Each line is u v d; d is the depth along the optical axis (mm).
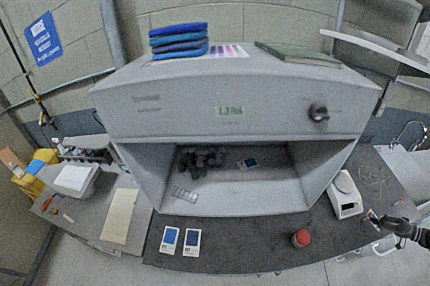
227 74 244
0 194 602
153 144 591
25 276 626
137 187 849
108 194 802
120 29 495
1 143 651
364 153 810
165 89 263
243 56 324
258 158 816
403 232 287
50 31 445
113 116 300
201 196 665
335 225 521
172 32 299
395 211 472
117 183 867
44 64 552
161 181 658
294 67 265
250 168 769
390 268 735
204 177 742
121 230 636
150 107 287
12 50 404
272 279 998
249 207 614
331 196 603
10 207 677
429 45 363
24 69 508
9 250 567
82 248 1108
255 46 457
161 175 661
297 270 1016
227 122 307
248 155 836
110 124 314
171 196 666
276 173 734
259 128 313
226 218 612
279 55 307
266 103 276
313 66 284
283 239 522
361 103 255
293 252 477
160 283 996
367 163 744
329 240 480
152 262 472
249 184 699
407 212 442
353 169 728
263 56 331
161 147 673
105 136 779
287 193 646
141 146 495
